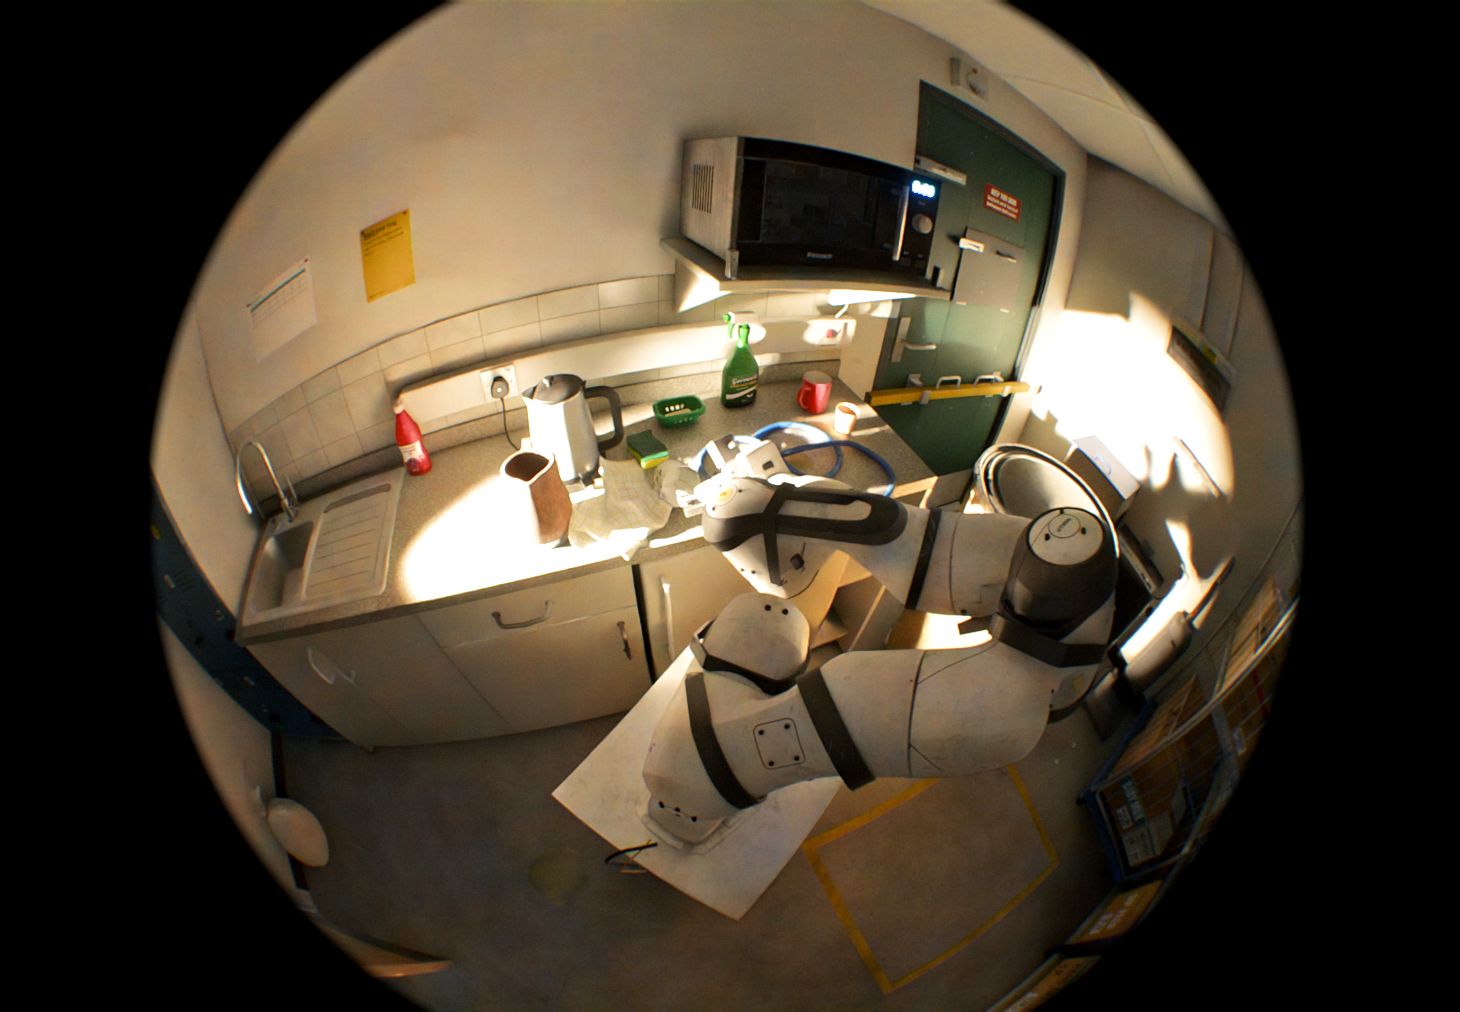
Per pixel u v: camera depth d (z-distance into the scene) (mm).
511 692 1123
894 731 286
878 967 770
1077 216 1170
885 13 455
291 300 537
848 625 1678
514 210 752
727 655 417
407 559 812
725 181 645
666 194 866
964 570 396
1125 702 1353
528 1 259
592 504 960
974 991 514
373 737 1070
